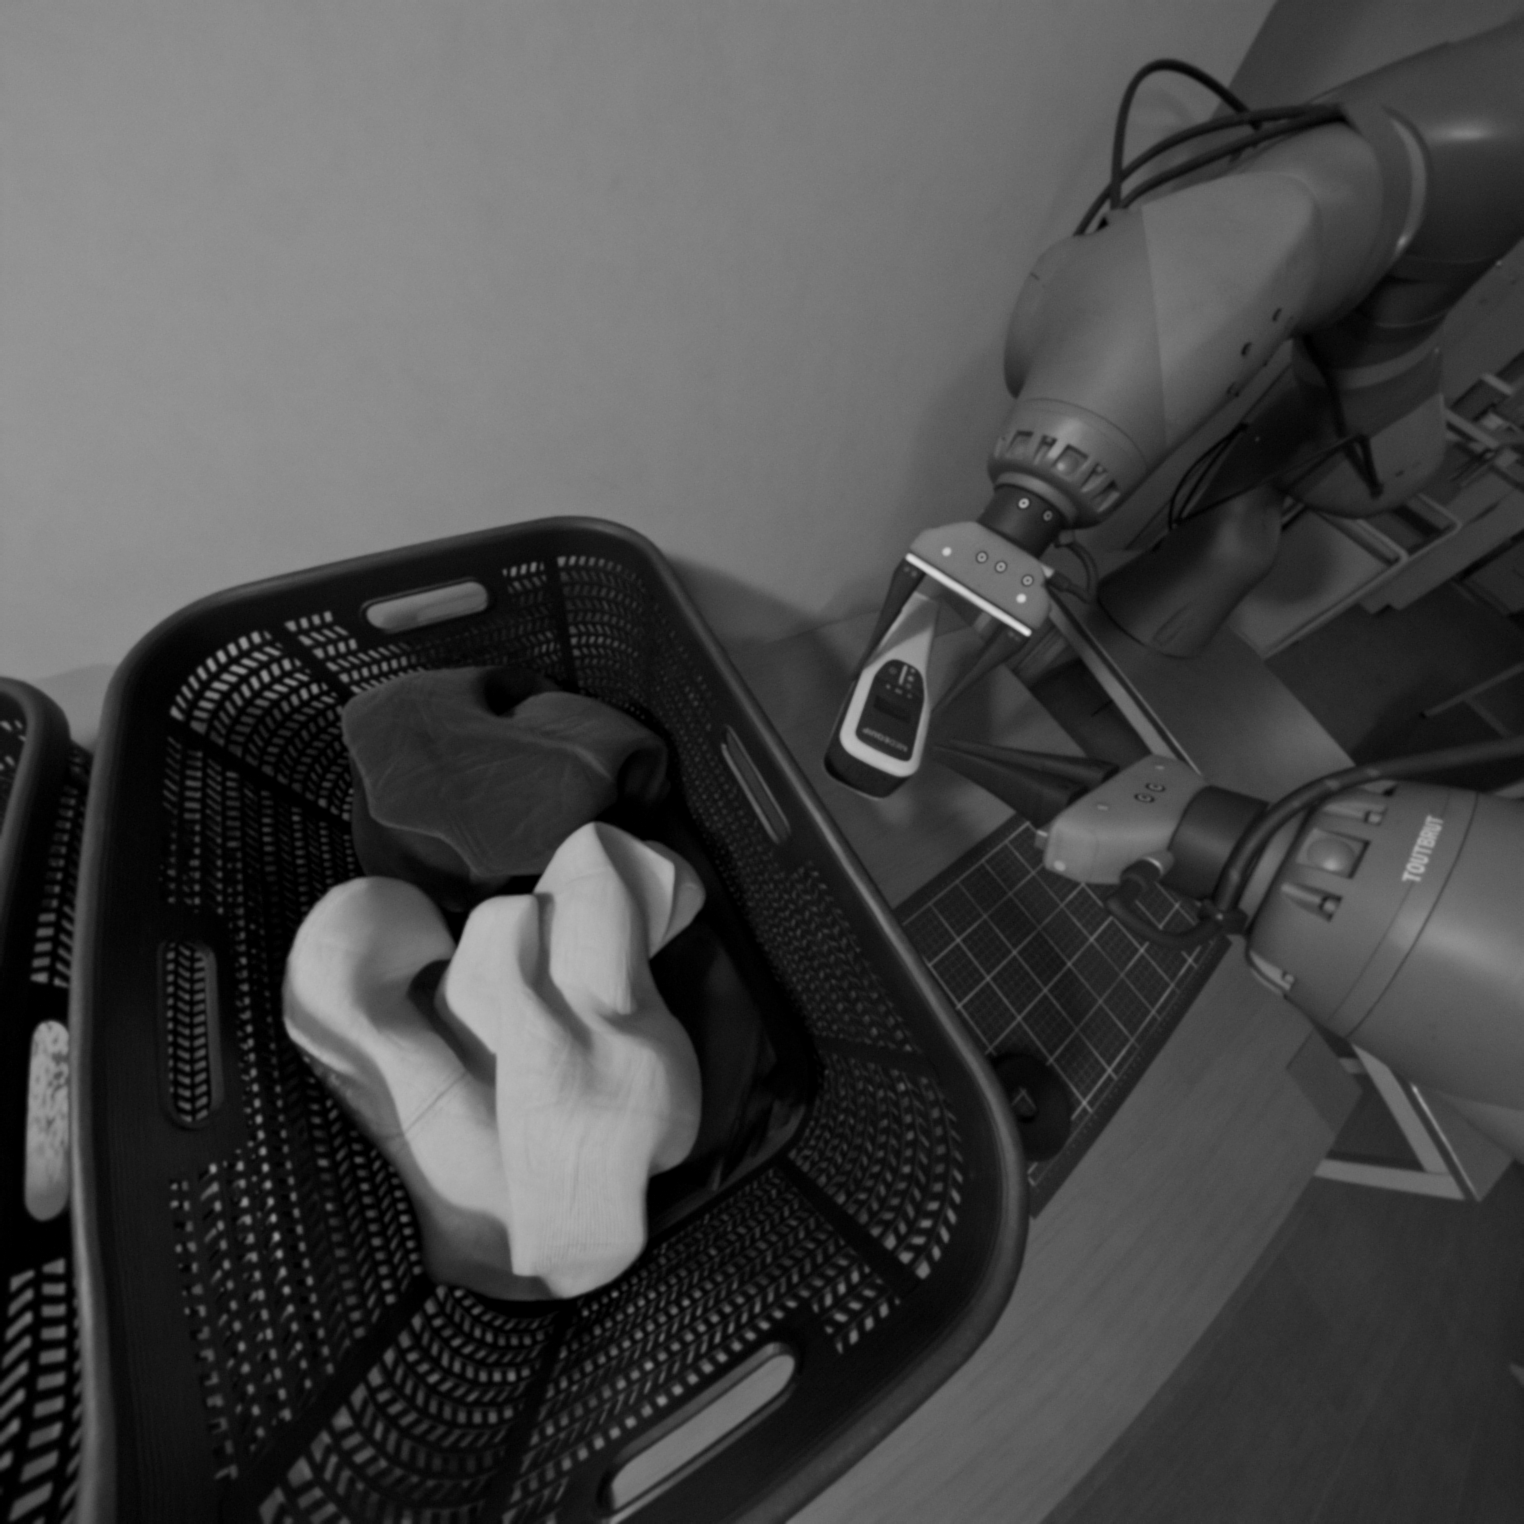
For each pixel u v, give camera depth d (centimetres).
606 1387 22.2
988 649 34.0
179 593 32.9
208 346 23.8
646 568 40.0
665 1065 26.5
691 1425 30.1
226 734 33.3
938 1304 18.6
